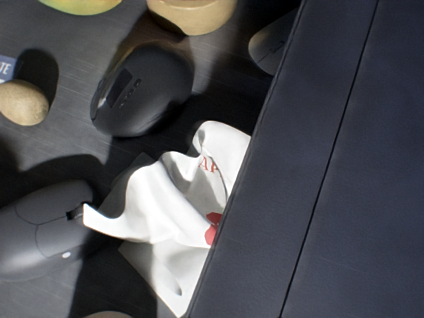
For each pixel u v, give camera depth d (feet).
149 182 1.468
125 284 1.551
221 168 1.554
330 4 0.929
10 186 1.661
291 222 0.795
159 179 1.400
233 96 1.759
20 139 1.716
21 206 1.504
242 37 1.838
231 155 1.489
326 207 0.793
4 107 1.619
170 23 1.798
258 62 1.760
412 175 0.809
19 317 1.521
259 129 0.849
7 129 1.729
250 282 0.765
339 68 0.884
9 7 1.898
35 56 1.824
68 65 1.809
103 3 1.694
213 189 1.582
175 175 1.499
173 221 1.497
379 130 0.836
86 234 1.509
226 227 0.793
